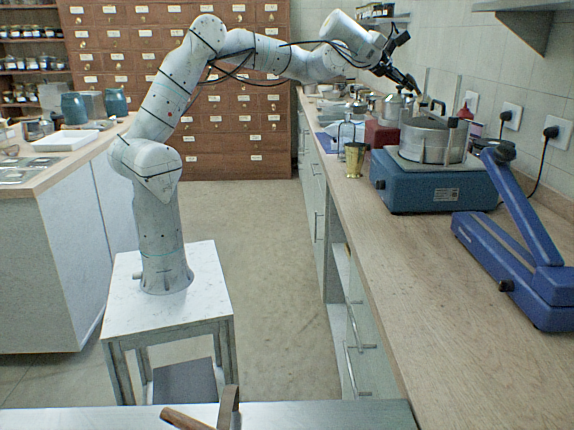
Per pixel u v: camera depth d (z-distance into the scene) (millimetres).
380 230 1114
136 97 3782
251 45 1210
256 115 3875
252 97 3806
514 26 1229
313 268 2584
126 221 2385
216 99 3804
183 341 1985
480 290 851
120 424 569
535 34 1240
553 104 1228
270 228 3121
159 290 1143
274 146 4002
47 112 2614
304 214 3354
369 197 1338
